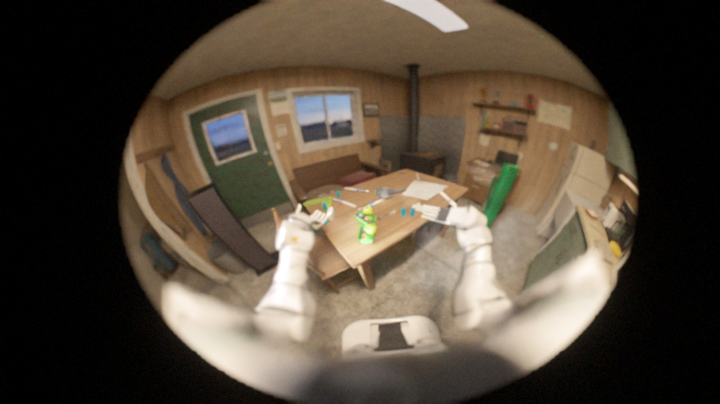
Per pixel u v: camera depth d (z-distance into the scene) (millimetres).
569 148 871
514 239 1363
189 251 633
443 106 2115
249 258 976
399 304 931
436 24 417
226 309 78
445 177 2591
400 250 1455
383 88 2084
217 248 1044
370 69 1694
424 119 2521
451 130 2241
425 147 2848
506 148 1696
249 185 1601
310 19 329
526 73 811
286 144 1695
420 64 1446
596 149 532
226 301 732
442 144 2521
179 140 702
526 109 1090
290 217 439
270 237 1643
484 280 292
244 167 1464
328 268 845
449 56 1053
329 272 818
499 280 961
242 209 1644
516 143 1538
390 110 2419
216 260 848
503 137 1652
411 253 1408
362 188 1253
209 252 909
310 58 1044
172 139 610
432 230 1688
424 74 1890
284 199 2030
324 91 1634
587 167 588
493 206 1105
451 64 1293
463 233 455
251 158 1478
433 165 2070
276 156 1675
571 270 60
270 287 1012
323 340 632
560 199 975
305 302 270
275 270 1201
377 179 1412
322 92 1655
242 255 920
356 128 2306
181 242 576
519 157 1592
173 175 639
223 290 833
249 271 1135
